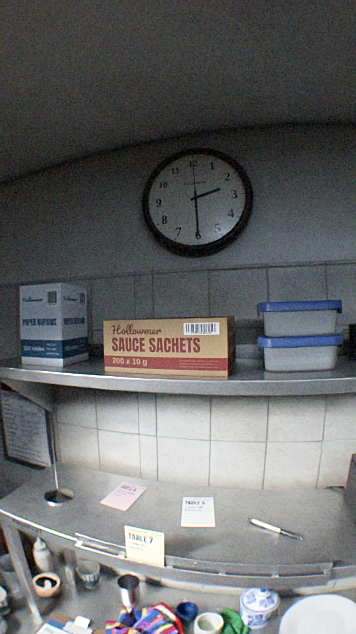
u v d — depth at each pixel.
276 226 0.708
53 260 0.914
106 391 0.846
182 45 0.447
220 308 0.751
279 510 0.566
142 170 0.826
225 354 0.531
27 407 0.936
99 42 0.431
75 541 0.504
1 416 0.969
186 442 0.769
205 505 0.624
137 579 0.725
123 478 0.776
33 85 0.531
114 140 0.804
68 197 0.904
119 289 0.839
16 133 0.709
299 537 0.452
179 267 0.787
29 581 0.591
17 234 0.968
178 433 0.776
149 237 0.815
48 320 0.685
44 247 0.927
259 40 0.414
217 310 0.753
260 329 0.718
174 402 0.783
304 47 0.409
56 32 0.390
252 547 0.457
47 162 0.901
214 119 0.703
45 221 0.930
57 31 0.388
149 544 0.447
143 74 0.533
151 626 0.539
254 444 0.711
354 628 0.358
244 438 0.720
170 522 0.569
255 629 0.515
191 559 0.424
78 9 0.343
